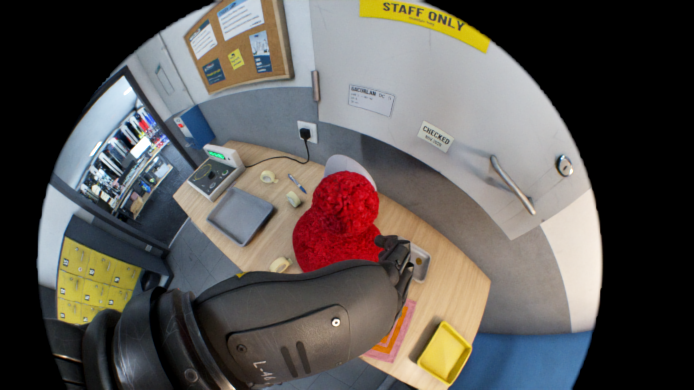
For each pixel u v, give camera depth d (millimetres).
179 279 1452
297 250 303
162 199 1931
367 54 70
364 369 1140
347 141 405
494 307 470
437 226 460
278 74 227
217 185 533
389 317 63
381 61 74
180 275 1465
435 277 430
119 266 669
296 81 254
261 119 467
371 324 56
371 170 460
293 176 564
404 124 151
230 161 530
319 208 170
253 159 619
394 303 63
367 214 159
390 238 110
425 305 409
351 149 427
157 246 1346
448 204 357
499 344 497
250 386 190
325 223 175
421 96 95
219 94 357
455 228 402
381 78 100
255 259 477
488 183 124
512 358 329
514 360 306
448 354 352
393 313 65
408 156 327
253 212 522
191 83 266
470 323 373
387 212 499
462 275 423
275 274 53
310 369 50
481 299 390
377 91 123
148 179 1597
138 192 2299
